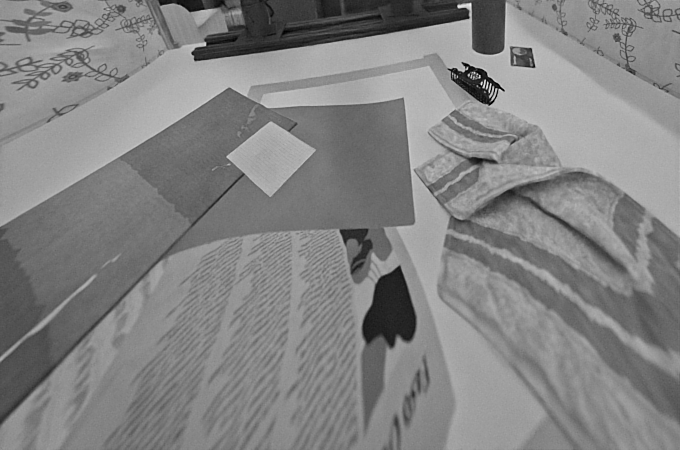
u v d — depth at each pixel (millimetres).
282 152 326
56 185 303
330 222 236
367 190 276
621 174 262
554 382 159
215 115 386
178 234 229
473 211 221
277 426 157
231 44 595
